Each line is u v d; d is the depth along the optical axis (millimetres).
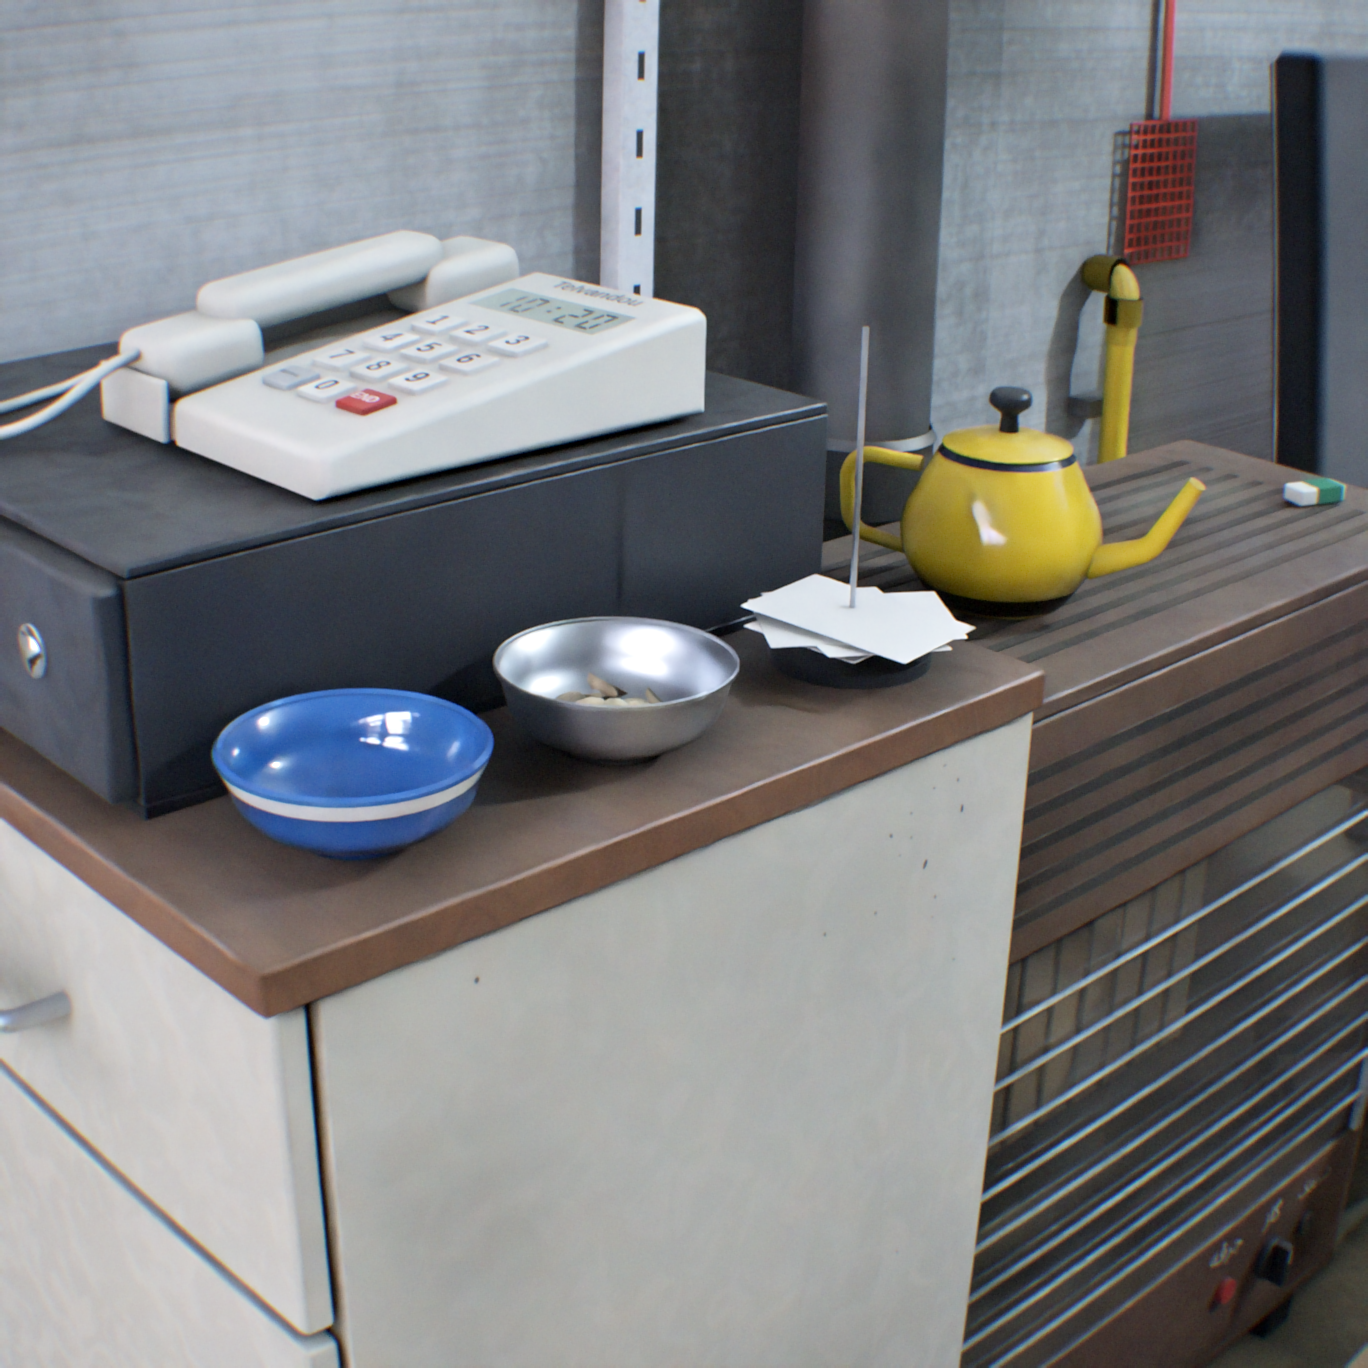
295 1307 719
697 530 907
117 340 1075
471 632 833
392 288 920
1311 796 1360
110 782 734
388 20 1133
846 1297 964
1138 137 1649
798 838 831
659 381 875
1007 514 1163
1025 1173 1225
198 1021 712
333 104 1126
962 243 1545
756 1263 901
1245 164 1794
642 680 853
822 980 871
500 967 733
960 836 912
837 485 1398
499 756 811
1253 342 1885
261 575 752
